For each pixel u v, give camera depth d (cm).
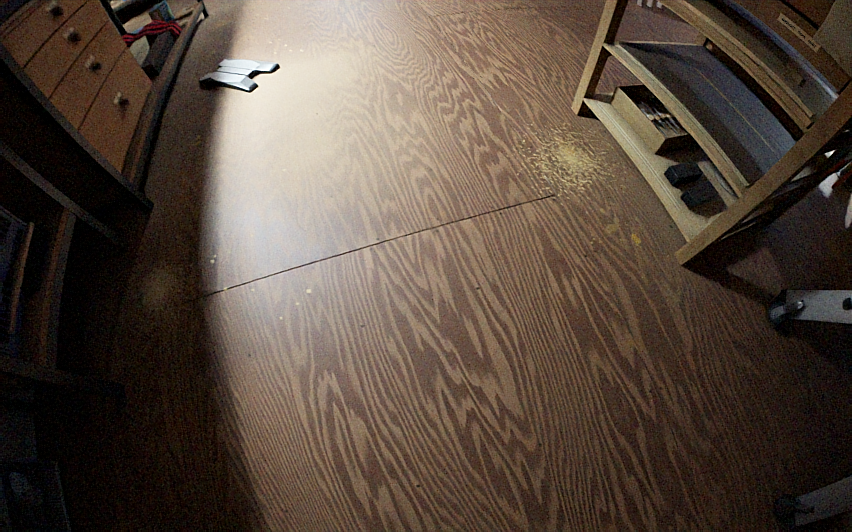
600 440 68.4
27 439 57.1
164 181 103.8
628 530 58.1
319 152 105.3
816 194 99.9
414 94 116.6
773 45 49.9
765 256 87.3
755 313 79.3
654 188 88.3
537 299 83.5
